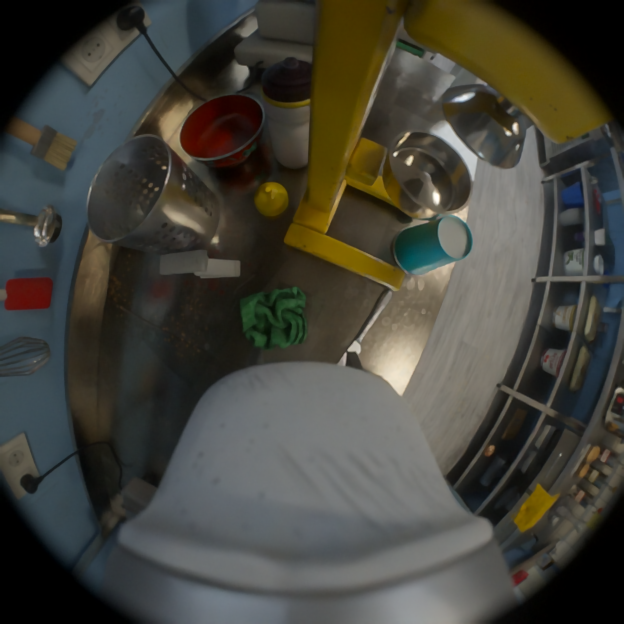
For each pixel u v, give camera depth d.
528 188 1.209
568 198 0.954
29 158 0.085
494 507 0.869
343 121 0.115
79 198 0.201
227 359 0.354
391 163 0.145
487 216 1.218
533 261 1.268
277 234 0.339
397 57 0.303
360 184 0.308
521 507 0.618
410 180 0.167
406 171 0.167
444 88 0.316
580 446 0.491
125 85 0.152
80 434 0.288
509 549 0.539
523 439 1.208
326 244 0.313
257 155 0.324
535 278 1.234
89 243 0.246
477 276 1.253
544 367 1.089
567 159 0.851
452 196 0.173
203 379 0.356
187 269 0.233
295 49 0.231
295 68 0.141
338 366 0.063
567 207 1.015
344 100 0.096
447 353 1.290
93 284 0.285
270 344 0.331
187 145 0.268
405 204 0.163
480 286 1.260
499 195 1.207
